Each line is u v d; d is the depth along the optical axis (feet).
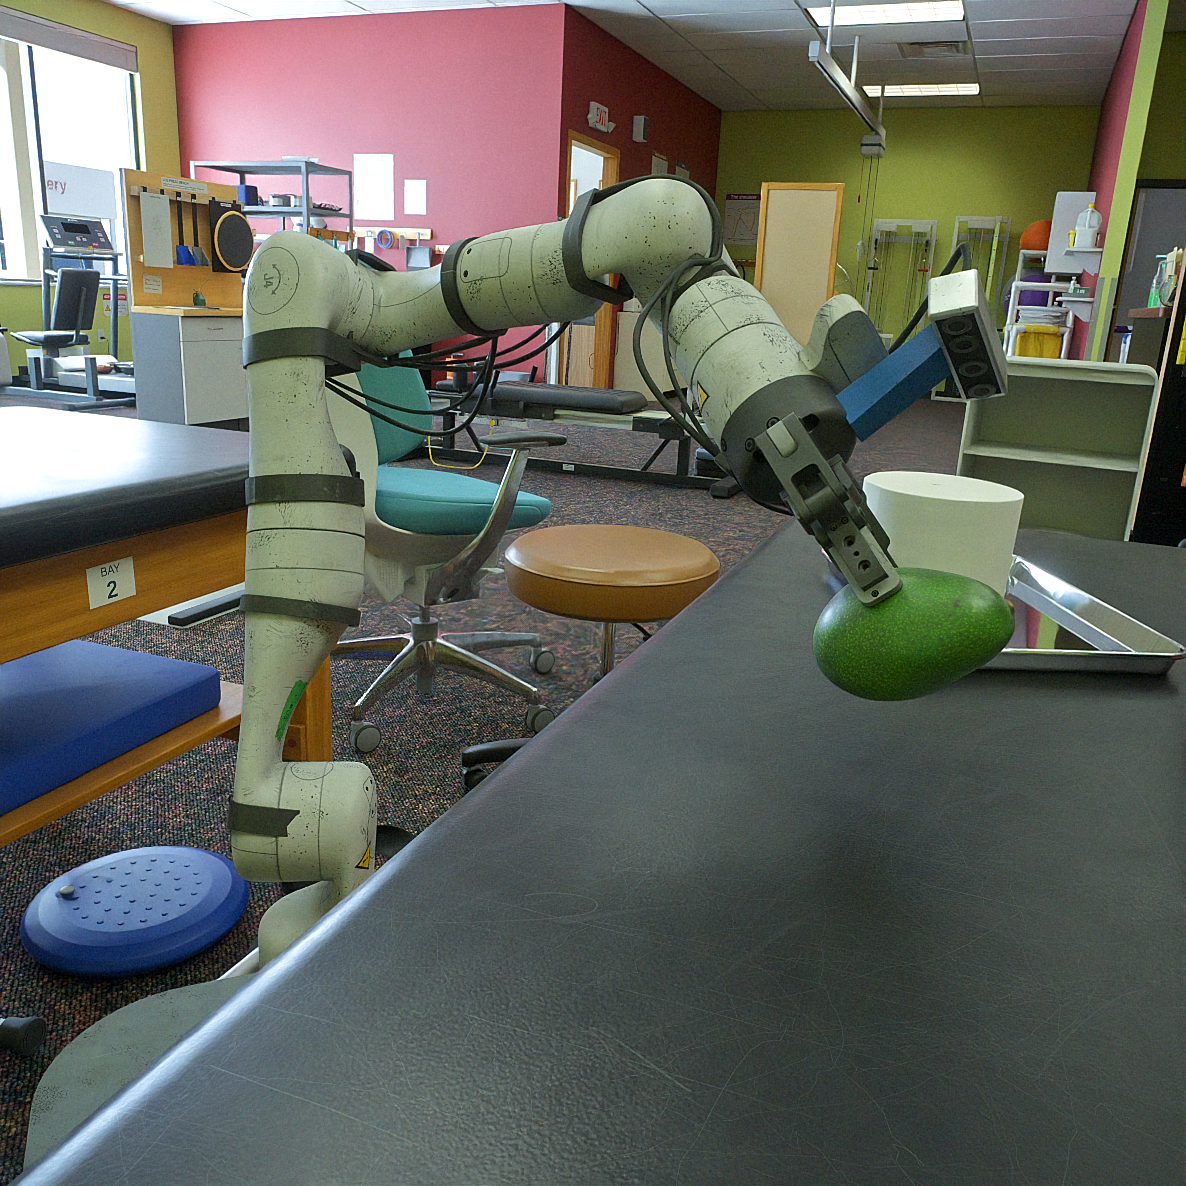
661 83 34.683
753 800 1.697
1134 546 3.810
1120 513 11.213
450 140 29.378
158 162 32.220
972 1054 1.140
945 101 37.230
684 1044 1.132
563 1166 0.965
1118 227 22.629
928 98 36.863
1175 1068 1.134
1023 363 10.227
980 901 1.438
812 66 32.882
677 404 33.585
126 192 20.171
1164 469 11.605
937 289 1.762
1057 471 11.409
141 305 20.926
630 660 2.371
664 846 1.541
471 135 29.105
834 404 1.884
